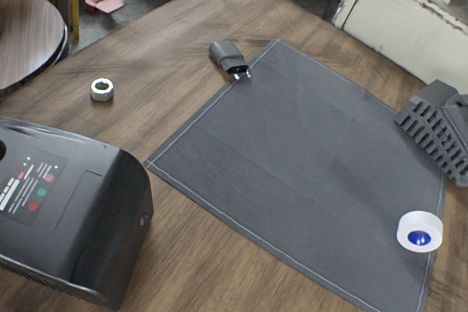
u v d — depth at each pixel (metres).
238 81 0.460
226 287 0.295
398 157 0.455
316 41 0.583
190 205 0.334
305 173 0.394
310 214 0.361
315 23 0.625
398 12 0.575
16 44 0.553
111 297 0.230
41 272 0.195
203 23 0.527
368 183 0.411
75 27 1.651
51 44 0.574
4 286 0.243
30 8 0.623
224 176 0.364
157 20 0.503
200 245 0.313
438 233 0.329
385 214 0.388
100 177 0.246
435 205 0.420
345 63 0.565
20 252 0.198
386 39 0.619
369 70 0.575
